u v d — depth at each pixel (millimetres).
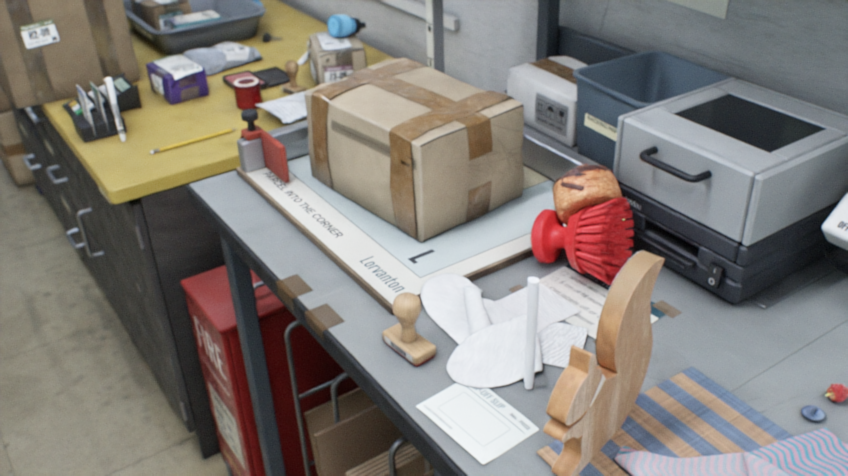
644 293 737
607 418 772
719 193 931
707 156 929
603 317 726
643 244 1062
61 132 1808
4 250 2784
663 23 1378
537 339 913
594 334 938
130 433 2032
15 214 2994
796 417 819
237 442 1696
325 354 1672
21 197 3105
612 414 779
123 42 1952
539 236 1027
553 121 1364
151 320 1831
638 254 744
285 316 1570
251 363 1459
